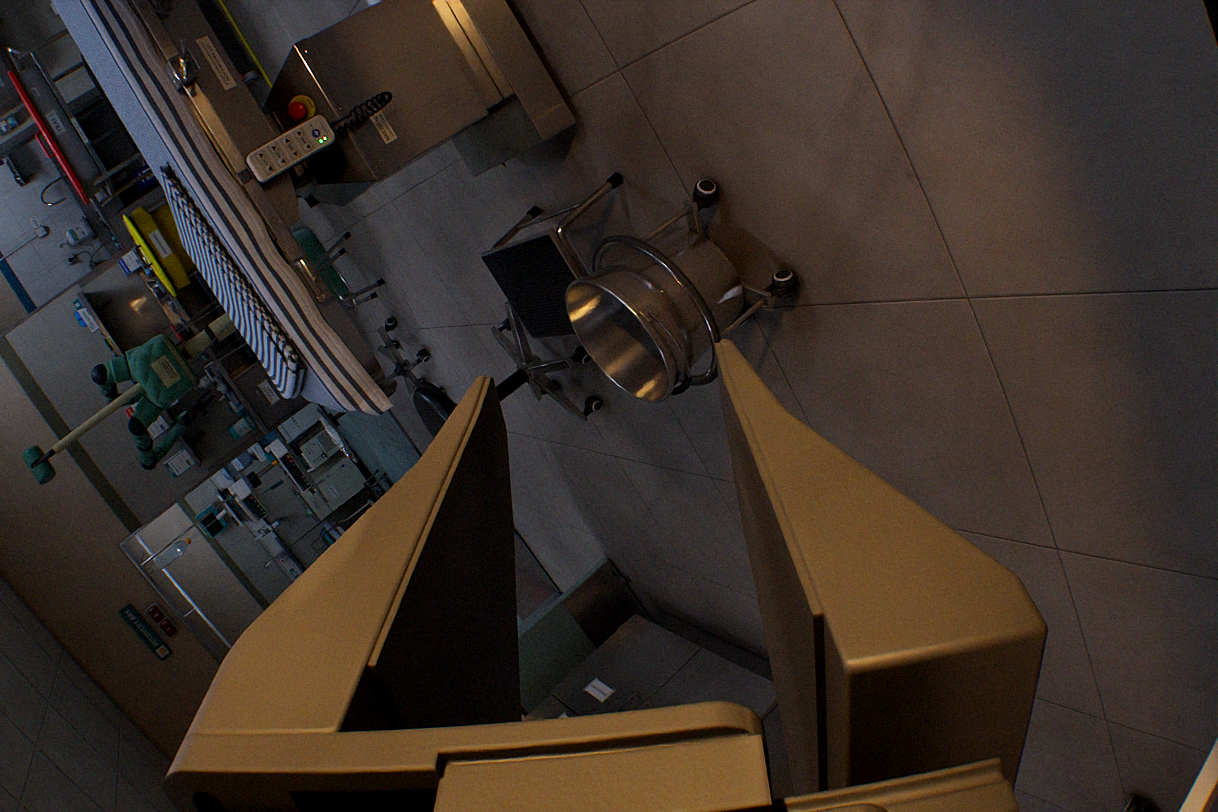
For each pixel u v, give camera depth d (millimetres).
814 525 93
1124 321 1146
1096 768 1902
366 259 4044
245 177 1456
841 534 90
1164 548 1327
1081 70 966
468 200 2683
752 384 126
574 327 1786
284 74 1633
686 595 3508
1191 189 940
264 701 79
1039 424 1412
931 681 74
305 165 1722
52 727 3811
